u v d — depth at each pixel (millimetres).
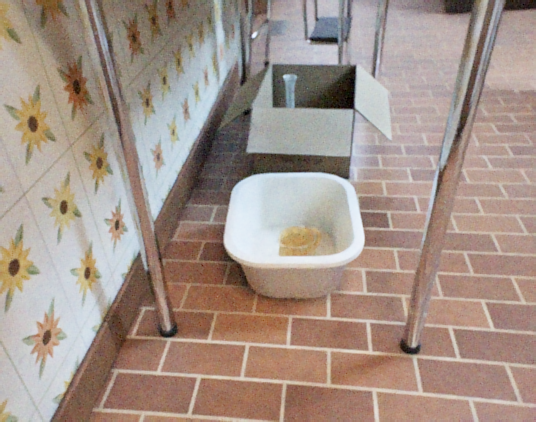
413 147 1508
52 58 672
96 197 808
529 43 2260
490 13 529
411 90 1887
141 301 998
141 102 993
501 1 523
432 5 2940
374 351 878
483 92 1833
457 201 1258
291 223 1190
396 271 1049
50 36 667
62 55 696
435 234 709
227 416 785
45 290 671
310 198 1156
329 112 1251
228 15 1849
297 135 1237
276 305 979
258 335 917
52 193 678
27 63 618
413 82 1954
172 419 785
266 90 1494
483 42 547
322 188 1138
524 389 810
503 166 1391
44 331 673
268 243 1139
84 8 573
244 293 1011
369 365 854
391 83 1958
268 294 987
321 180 1131
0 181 572
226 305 985
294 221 1187
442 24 2602
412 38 2433
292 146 1227
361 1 3128
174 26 1197
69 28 714
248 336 916
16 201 601
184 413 793
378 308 963
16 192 601
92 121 787
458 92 588
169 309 888
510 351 871
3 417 599
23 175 613
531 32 2391
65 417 719
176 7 1210
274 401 803
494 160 1420
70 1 717
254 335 918
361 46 2373
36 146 639
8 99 583
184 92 1296
